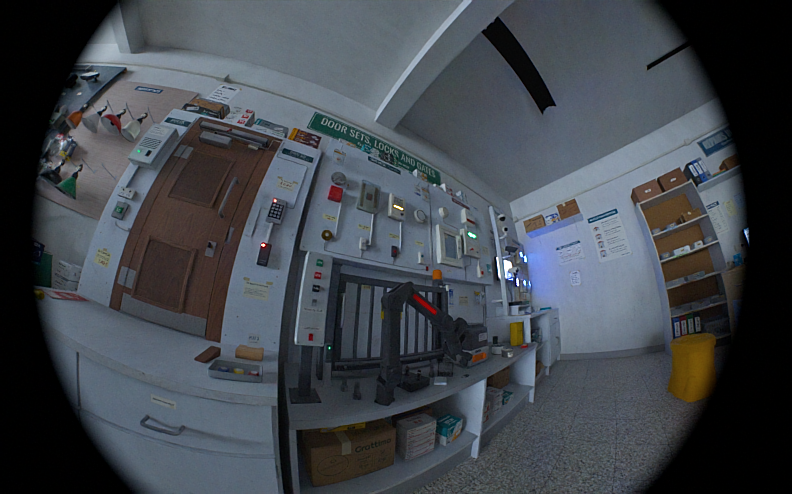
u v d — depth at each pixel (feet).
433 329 3.461
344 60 4.183
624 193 4.670
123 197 1.205
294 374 2.090
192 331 1.572
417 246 4.315
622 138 4.210
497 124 5.899
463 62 4.013
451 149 7.478
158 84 1.872
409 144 6.356
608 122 3.972
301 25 2.992
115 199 1.106
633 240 4.201
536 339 4.856
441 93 5.139
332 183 3.591
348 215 3.580
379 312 3.726
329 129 4.571
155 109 1.860
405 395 1.836
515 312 5.437
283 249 2.679
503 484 1.116
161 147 1.595
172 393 0.566
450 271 4.692
